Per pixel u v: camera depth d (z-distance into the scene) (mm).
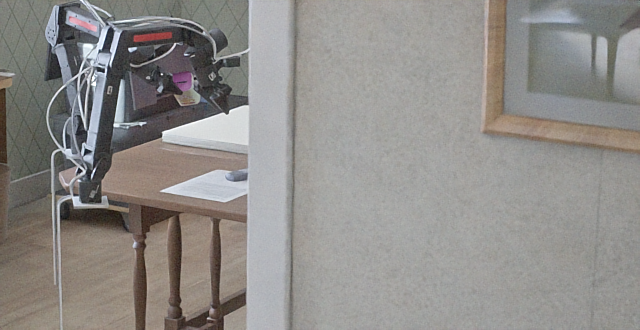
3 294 6032
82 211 7160
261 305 2528
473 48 2294
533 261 2315
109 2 7621
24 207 7197
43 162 7343
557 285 2305
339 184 2439
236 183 4648
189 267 6412
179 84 4810
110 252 6580
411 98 2355
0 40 6967
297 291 2511
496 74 2263
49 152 7373
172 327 5240
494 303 2357
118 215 7110
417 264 2404
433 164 2360
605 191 2243
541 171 2283
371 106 2388
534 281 2321
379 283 2441
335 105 2416
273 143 2460
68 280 6216
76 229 6885
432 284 2399
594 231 2263
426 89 2341
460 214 2355
